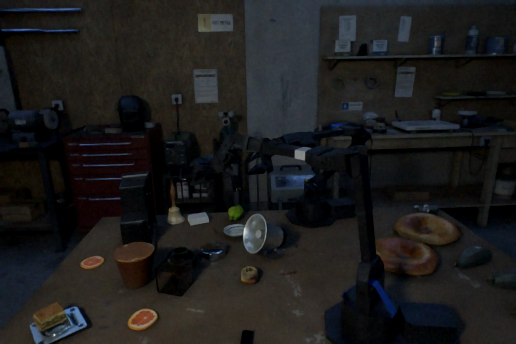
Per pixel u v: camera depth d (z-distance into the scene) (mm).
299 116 3309
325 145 3328
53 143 2729
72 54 3026
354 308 804
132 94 3153
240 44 3094
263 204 3541
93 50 3028
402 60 3059
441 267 1111
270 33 3084
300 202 1444
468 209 3569
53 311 862
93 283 1057
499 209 3556
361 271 784
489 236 3002
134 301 971
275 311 922
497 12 3143
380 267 820
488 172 3041
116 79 3107
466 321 875
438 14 3114
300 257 1183
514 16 3163
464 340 815
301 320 888
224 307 941
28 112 2703
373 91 3269
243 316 906
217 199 3383
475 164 3569
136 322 882
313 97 3267
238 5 3004
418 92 3300
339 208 1475
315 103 3284
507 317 887
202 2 2979
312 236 1328
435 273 1079
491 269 1095
